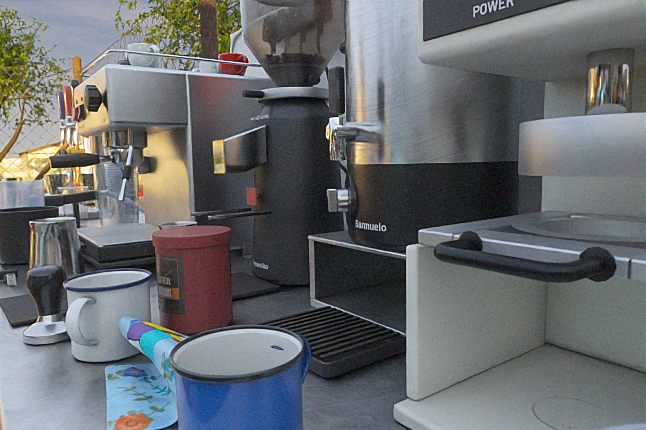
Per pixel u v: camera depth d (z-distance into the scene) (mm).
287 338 345
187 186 960
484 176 510
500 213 526
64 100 2014
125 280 566
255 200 774
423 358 373
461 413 356
